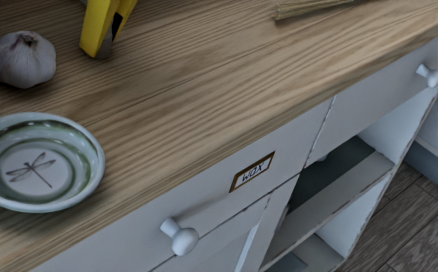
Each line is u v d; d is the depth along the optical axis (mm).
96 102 583
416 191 1874
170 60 650
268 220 849
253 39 709
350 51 734
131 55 642
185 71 643
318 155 839
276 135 699
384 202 1813
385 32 781
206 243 740
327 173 1225
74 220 486
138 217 582
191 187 624
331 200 1177
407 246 1713
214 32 702
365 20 791
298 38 730
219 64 663
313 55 712
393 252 1688
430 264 1686
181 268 730
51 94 578
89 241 545
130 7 611
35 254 469
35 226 474
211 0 747
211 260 807
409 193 1862
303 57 705
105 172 526
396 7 831
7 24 635
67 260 537
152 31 679
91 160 509
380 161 1283
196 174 581
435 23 825
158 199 590
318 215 1143
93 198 504
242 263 880
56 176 500
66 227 481
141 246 622
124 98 595
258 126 615
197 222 685
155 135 569
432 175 1915
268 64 682
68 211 490
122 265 617
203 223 698
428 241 1743
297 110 660
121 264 614
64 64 611
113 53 638
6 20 639
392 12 820
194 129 585
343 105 795
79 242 534
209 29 704
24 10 657
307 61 701
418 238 1743
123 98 594
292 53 706
